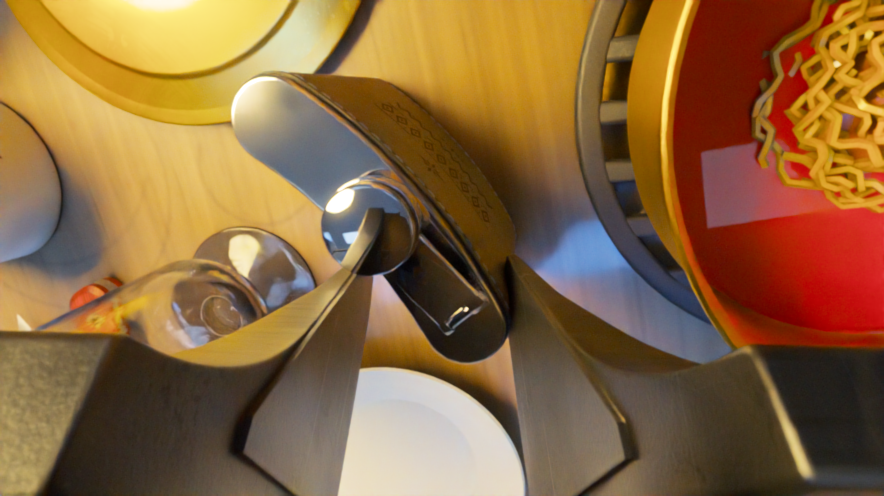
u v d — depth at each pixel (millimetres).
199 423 53
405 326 243
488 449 239
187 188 240
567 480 90
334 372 110
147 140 236
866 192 163
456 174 170
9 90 240
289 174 130
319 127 125
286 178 130
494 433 232
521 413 131
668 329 224
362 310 139
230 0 194
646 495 60
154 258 254
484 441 238
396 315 242
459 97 210
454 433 247
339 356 114
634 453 63
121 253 256
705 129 167
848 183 159
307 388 90
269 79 124
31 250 256
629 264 201
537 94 205
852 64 146
